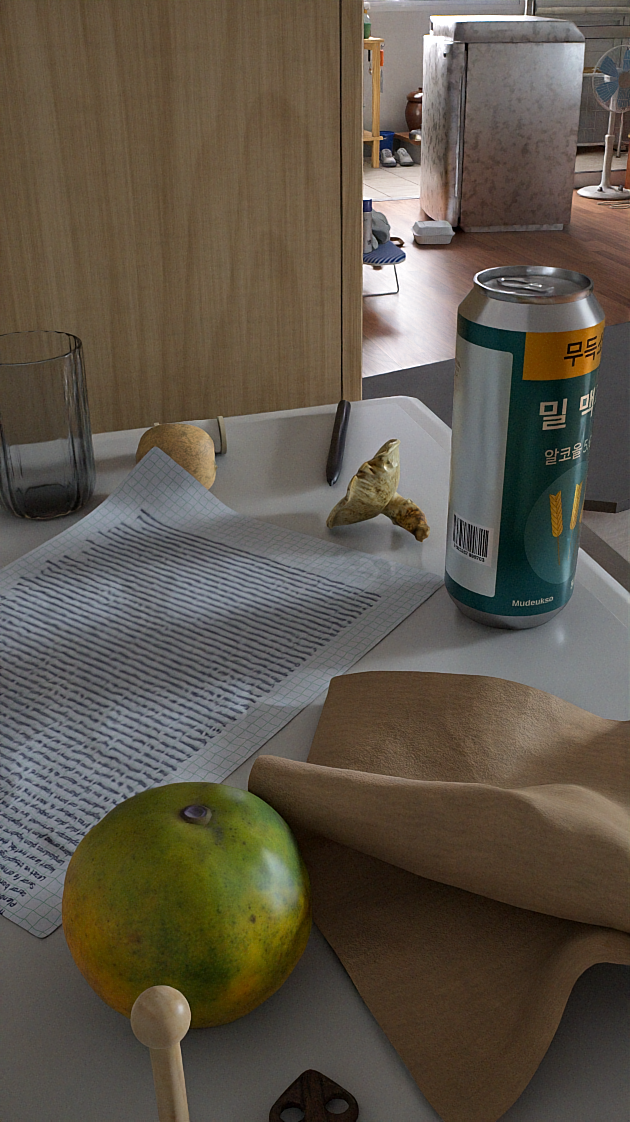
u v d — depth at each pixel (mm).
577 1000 338
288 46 766
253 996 312
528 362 455
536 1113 304
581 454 487
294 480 687
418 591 562
